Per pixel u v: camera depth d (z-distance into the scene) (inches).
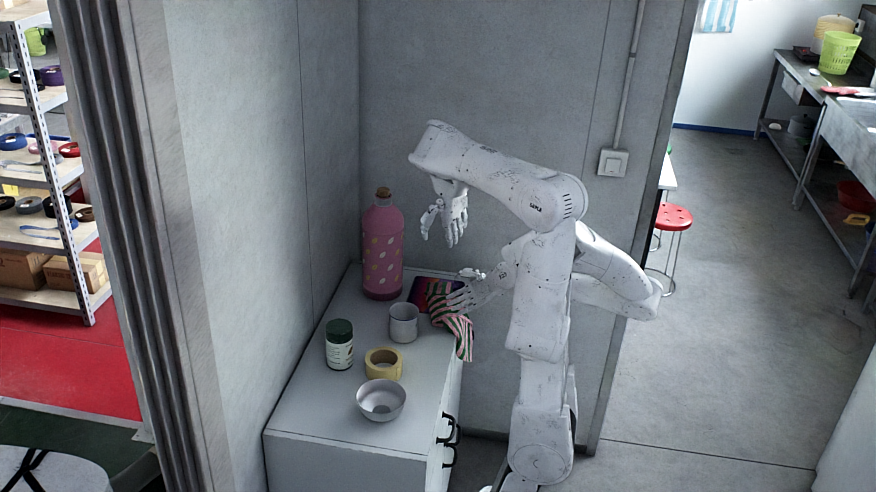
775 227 185.08
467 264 99.84
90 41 38.85
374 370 74.23
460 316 84.95
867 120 178.83
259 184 60.19
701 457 114.26
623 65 81.99
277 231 66.14
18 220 137.05
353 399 72.80
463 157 50.57
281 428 68.86
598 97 84.44
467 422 115.36
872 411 93.80
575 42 81.67
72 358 129.10
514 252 57.78
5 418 75.08
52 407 76.83
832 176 196.47
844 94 183.57
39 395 120.37
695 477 110.57
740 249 174.15
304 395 73.01
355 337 81.70
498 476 74.12
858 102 177.25
